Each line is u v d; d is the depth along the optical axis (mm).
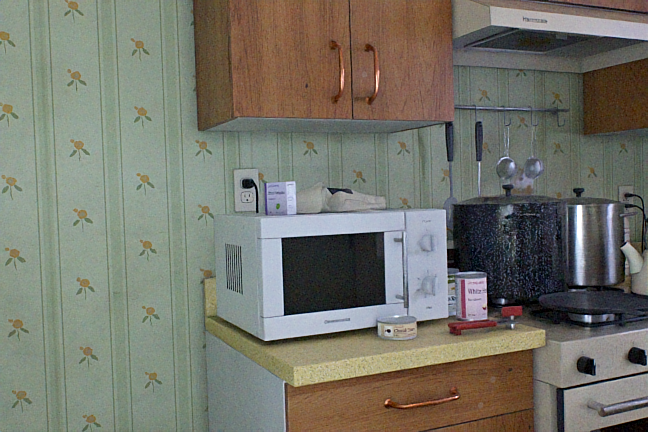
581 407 1464
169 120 1742
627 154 2446
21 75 1593
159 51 1728
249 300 1462
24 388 1606
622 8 1989
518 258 1767
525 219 1762
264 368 1377
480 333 1459
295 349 1364
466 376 1438
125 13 1691
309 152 1911
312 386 1285
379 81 1645
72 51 1640
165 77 1736
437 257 1561
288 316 1405
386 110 1655
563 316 1716
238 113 1494
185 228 1764
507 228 1770
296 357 1296
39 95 1610
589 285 1962
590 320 1644
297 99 1554
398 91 1668
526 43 2034
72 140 1643
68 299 1645
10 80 1583
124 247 1699
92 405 1673
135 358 1715
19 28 1589
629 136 2449
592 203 1962
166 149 1740
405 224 1526
